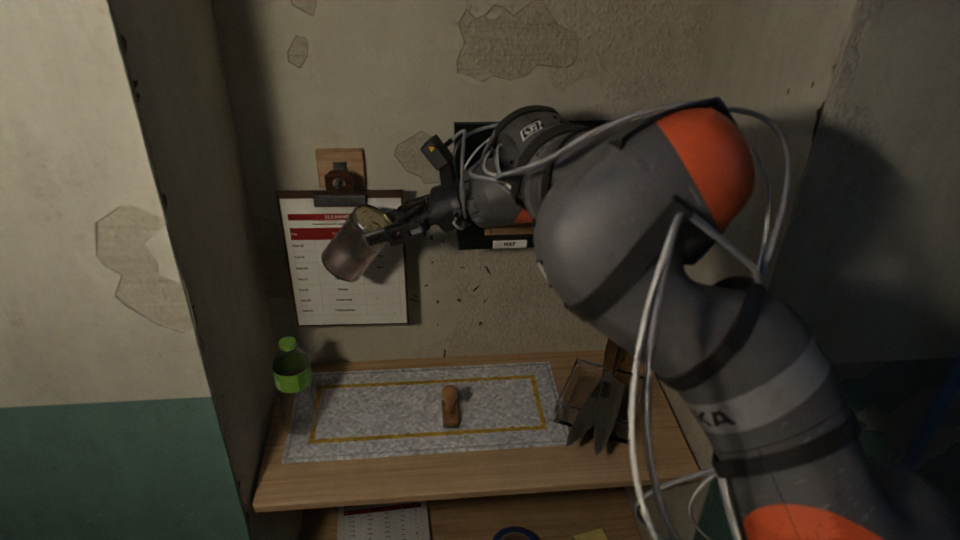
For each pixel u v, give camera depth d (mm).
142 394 950
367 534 1560
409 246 1306
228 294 1064
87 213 794
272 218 1242
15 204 779
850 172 876
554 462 1230
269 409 1319
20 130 734
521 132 917
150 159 772
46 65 700
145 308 876
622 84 1174
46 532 1083
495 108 1173
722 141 587
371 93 1136
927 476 1254
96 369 918
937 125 852
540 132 882
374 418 1302
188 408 973
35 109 723
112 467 1021
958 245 962
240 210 1154
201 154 953
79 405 949
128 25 721
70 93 718
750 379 589
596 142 728
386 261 1247
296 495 1153
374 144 1185
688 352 596
